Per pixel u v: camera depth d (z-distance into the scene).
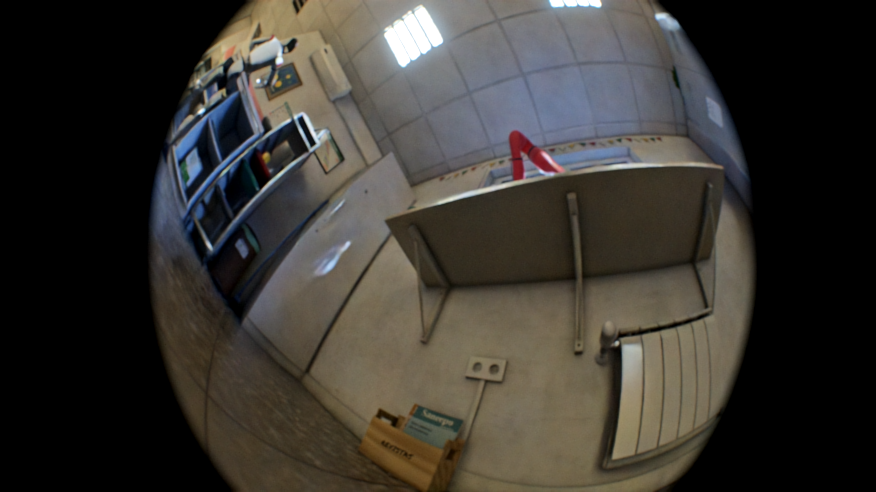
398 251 1.793
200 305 0.275
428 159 2.638
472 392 0.740
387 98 2.218
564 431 0.483
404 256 1.688
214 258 0.867
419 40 1.668
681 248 0.518
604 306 0.709
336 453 0.361
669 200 0.462
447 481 0.466
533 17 1.140
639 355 0.415
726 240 0.328
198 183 0.671
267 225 1.458
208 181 0.595
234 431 0.090
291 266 1.214
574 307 0.784
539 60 1.453
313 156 1.892
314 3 1.129
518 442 0.529
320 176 1.986
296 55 1.391
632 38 0.725
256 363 0.525
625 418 0.323
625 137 1.500
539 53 1.402
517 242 0.869
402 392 0.856
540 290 0.928
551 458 0.435
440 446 0.563
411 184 2.979
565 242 0.781
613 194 0.580
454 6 1.273
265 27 1.151
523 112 1.885
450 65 1.778
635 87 1.112
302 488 0.114
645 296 0.614
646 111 1.197
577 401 0.533
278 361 1.022
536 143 2.049
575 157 1.715
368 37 1.664
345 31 1.596
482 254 0.980
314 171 1.916
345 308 1.558
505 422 0.602
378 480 0.334
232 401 0.150
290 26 1.368
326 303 1.437
